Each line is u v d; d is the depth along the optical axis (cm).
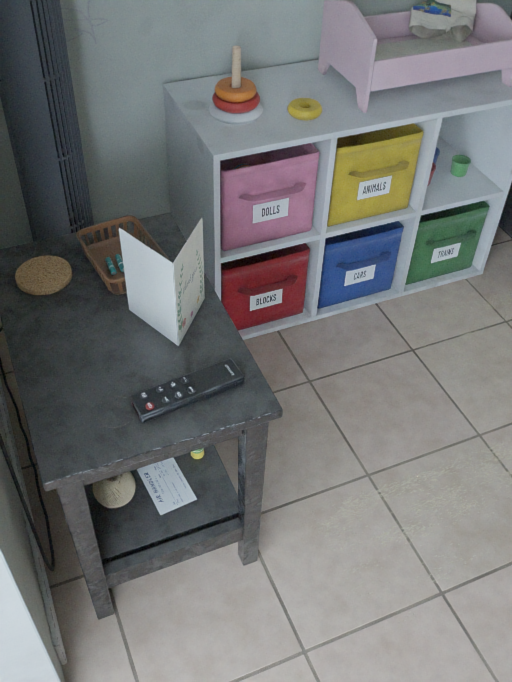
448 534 153.2
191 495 140.6
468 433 172.6
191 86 171.7
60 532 150.8
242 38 174.8
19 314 124.7
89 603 140.0
